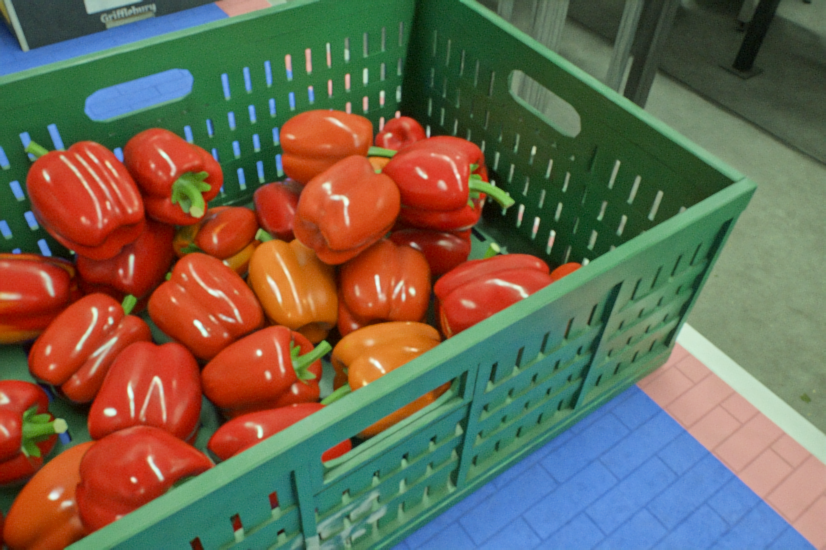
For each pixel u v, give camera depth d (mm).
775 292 1947
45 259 594
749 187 485
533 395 499
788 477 574
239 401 526
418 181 565
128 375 509
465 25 669
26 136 835
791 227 2138
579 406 570
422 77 766
